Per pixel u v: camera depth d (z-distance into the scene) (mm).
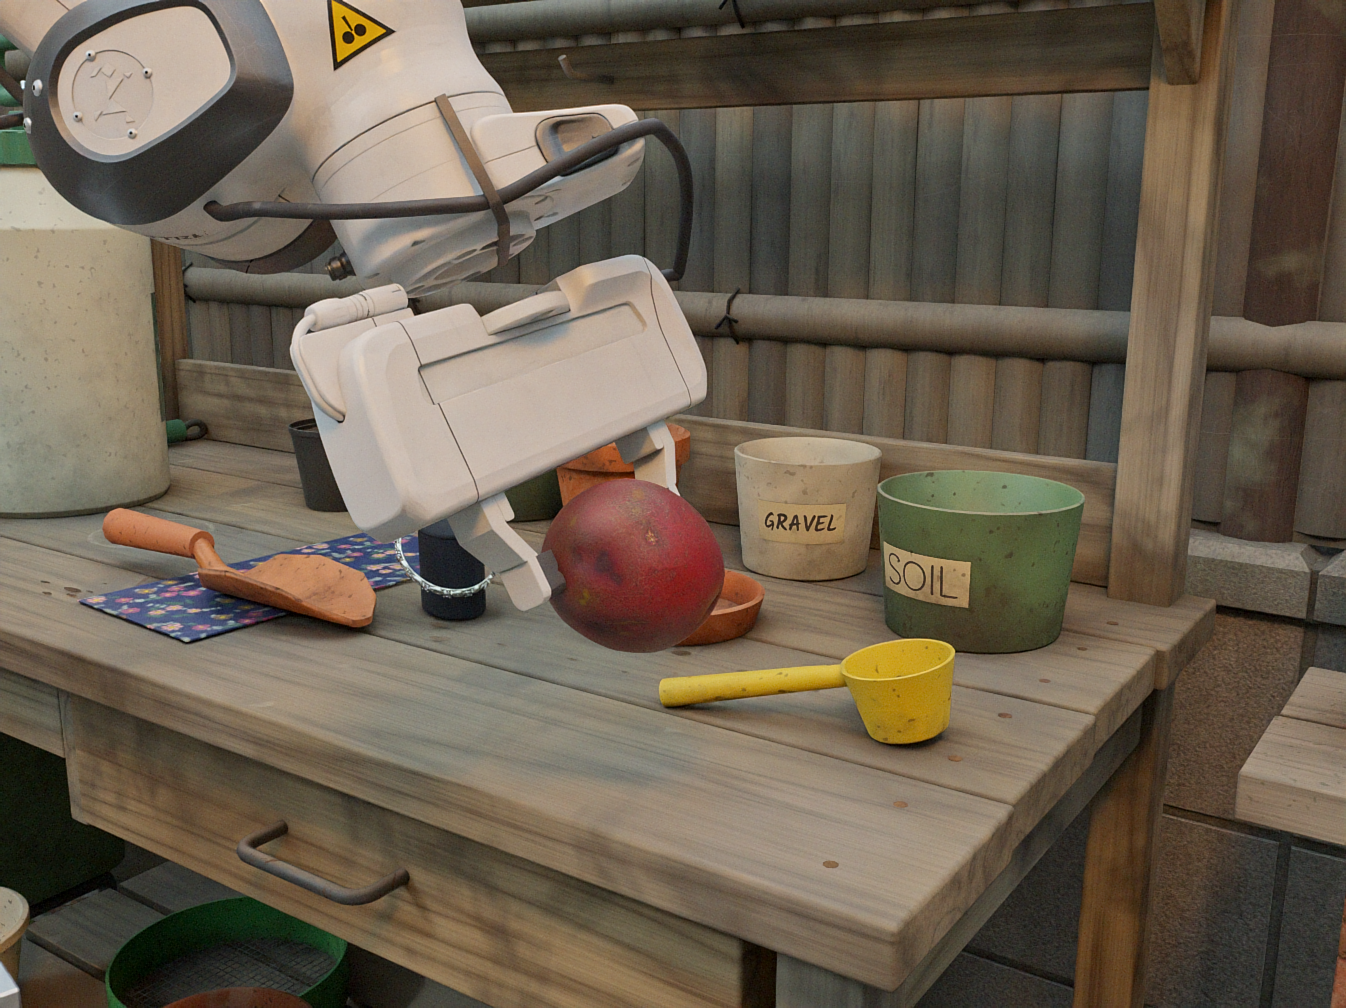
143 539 969
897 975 518
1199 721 1138
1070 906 1239
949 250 1220
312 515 1174
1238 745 1123
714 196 1355
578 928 650
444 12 525
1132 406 908
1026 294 1182
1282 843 1120
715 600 552
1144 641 849
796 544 970
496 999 695
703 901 564
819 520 962
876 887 542
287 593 842
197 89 496
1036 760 667
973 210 1196
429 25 517
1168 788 1164
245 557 1037
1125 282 1130
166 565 1013
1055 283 1169
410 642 842
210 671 785
